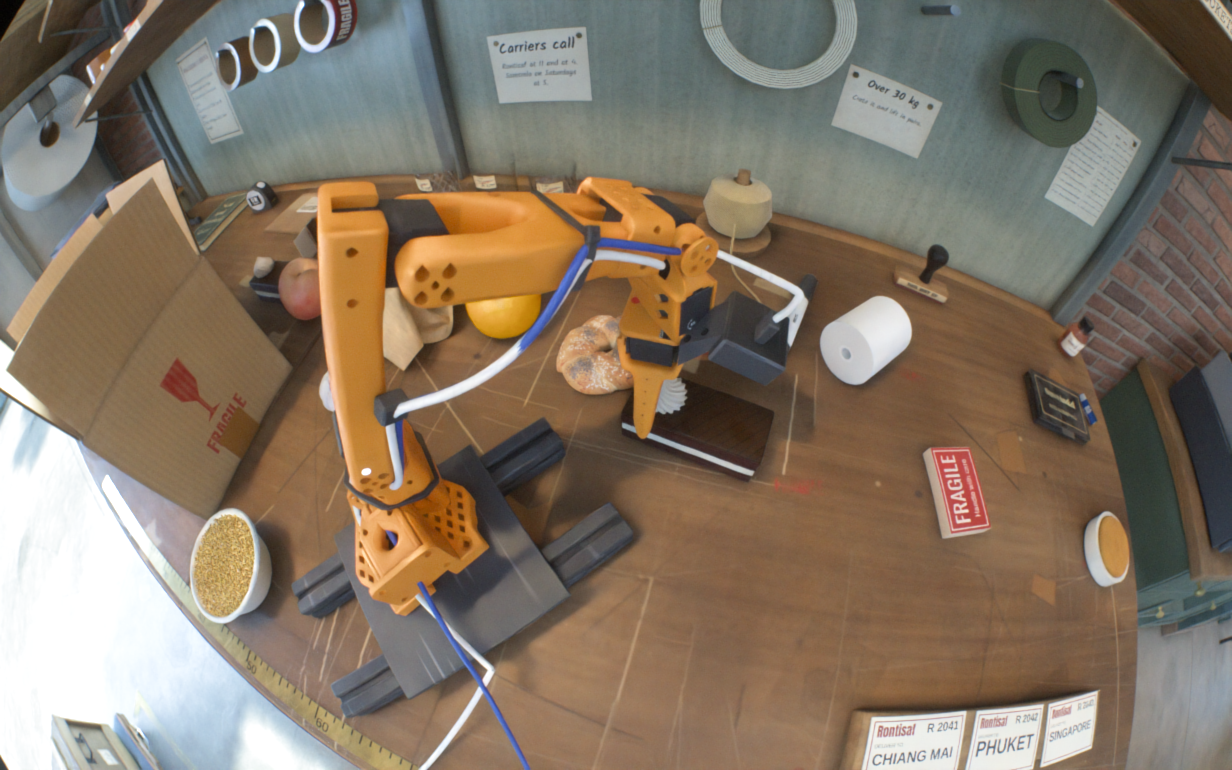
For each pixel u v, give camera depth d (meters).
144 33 0.177
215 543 0.265
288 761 0.730
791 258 0.517
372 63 0.476
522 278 0.157
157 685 0.718
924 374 0.419
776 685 0.264
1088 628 0.237
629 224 0.185
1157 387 0.416
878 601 0.293
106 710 0.523
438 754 0.221
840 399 0.401
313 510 0.332
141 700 0.647
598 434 0.380
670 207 0.220
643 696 0.263
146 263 0.196
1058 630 0.246
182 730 0.656
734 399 0.351
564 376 0.402
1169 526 0.327
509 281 0.155
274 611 0.275
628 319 0.280
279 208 0.665
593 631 0.290
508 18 0.409
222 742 0.692
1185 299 0.315
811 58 0.374
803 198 0.542
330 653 0.263
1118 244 0.322
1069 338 0.424
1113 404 0.557
